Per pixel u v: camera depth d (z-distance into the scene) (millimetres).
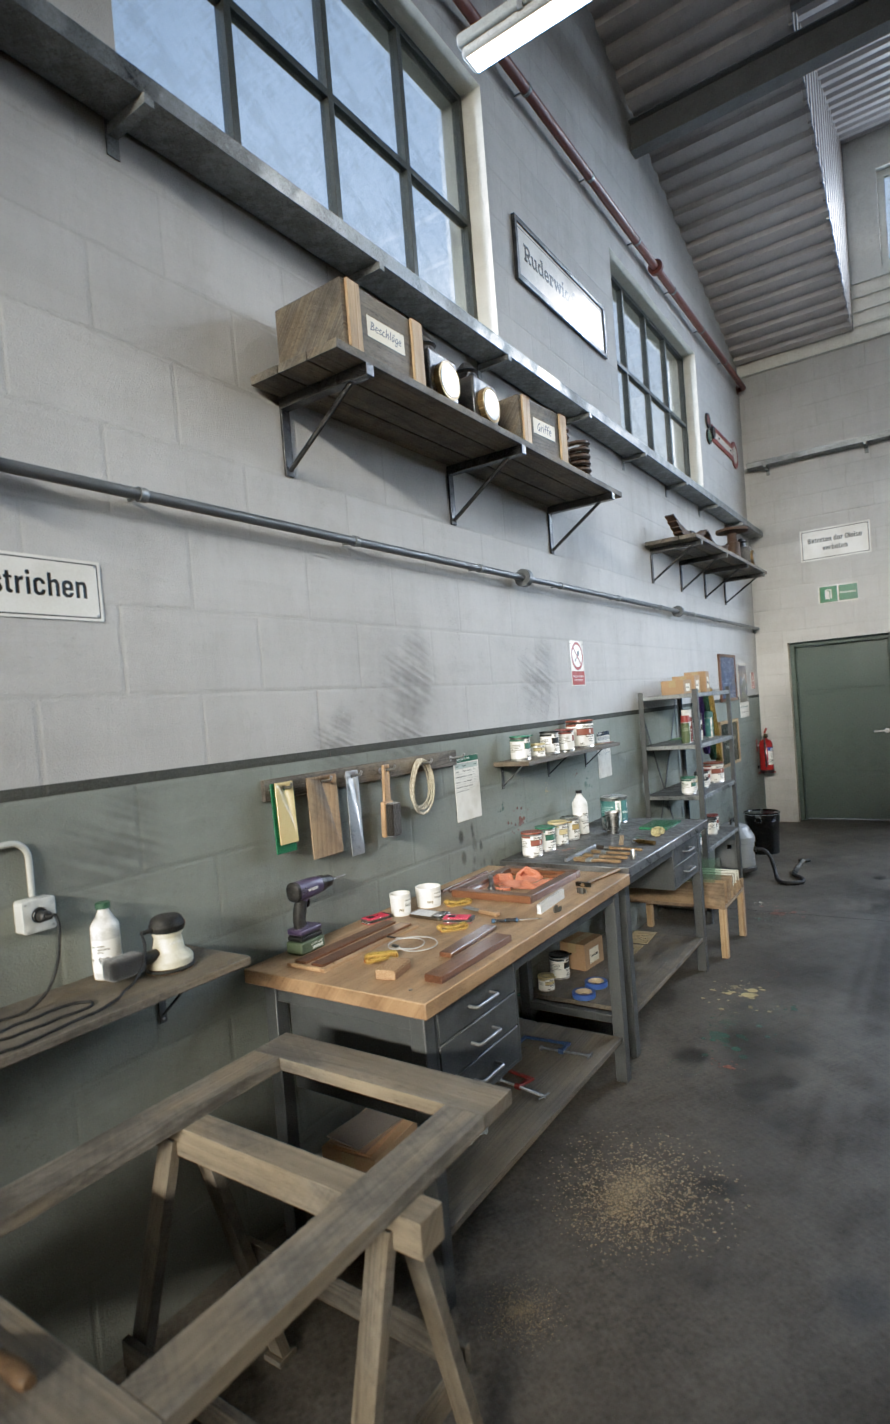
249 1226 2324
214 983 2260
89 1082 1926
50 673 1894
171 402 2235
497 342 3580
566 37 4933
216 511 2258
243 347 2480
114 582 2053
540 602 4208
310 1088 2332
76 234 2011
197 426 2310
